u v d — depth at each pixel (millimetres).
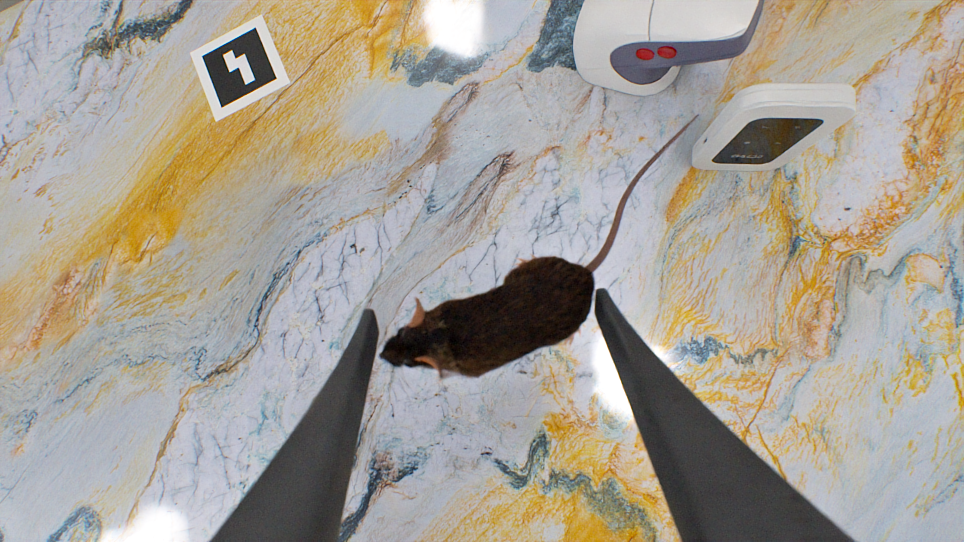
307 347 374
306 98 405
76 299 410
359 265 378
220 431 375
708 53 293
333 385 137
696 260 342
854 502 308
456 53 391
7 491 394
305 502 106
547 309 157
